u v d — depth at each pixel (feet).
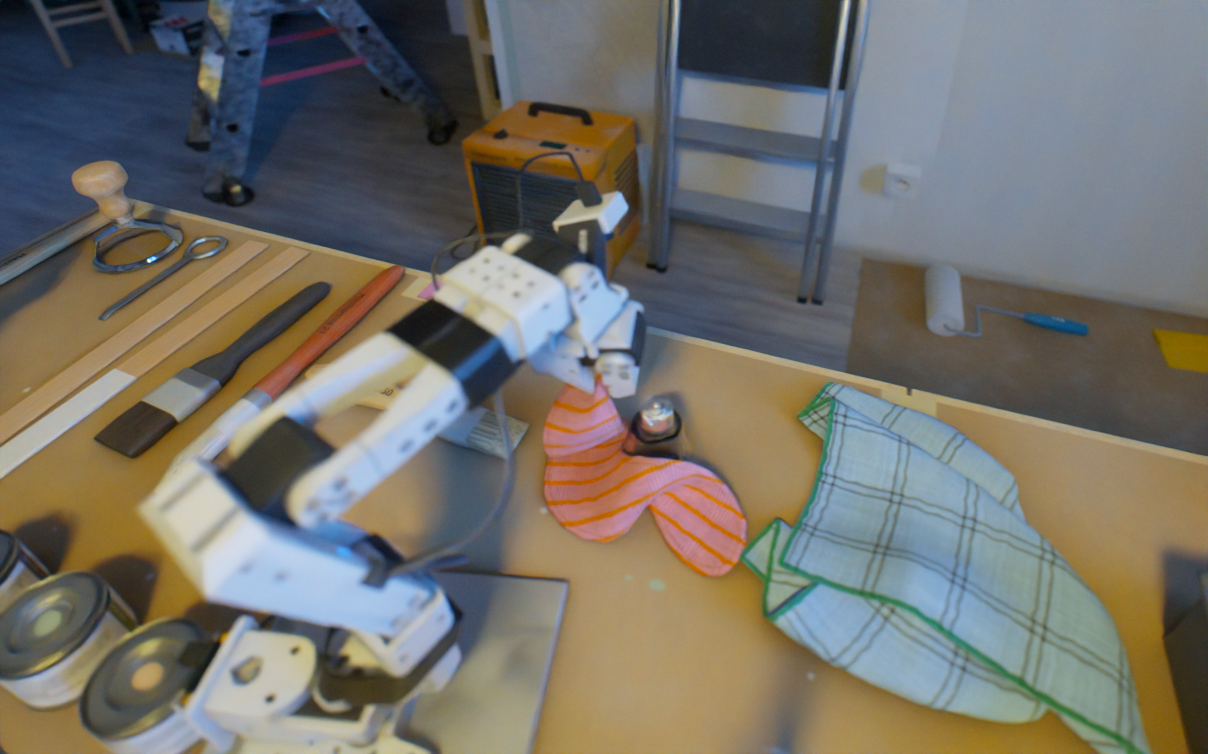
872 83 5.189
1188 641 1.203
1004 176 5.228
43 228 6.264
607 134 5.294
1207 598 1.171
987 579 1.349
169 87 9.060
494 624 1.302
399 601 0.965
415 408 0.887
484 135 5.273
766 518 1.521
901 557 1.367
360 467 0.825
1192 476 1.603
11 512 1.514
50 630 1.184
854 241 5.981
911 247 5.825
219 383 1.820
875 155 5.490
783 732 1.170
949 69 4.946
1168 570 1.409
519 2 5.831
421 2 12.363
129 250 2.361
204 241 2.404
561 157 4.980
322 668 1.013
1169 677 1.235
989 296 5.487
